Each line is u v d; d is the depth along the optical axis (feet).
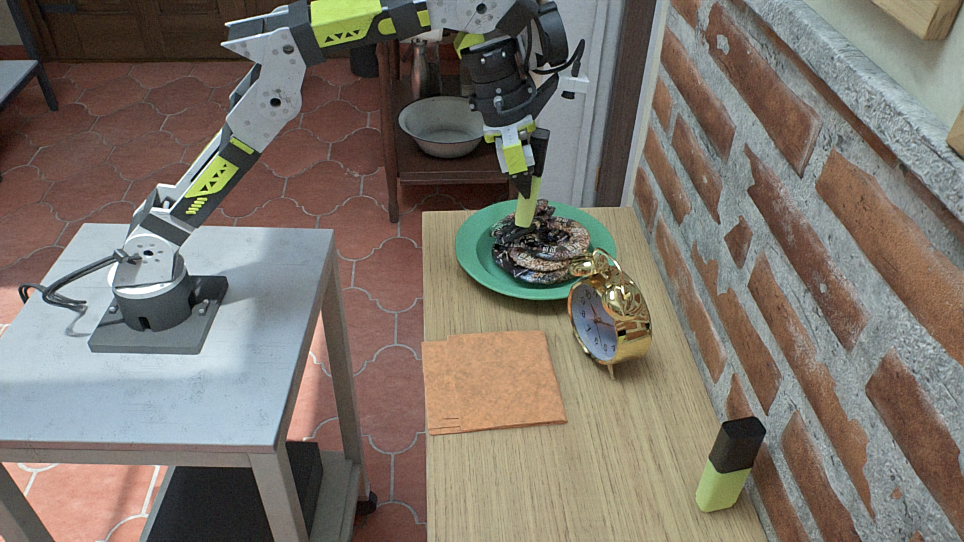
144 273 2.964
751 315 2.447
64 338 3.143
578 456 2.614
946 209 1.505
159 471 5.639
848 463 1.893
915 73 1.619
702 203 2.859
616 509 2.453
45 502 5.408
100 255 3.581
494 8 2.541
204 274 3.491
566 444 2.653
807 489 2.098
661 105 3.303
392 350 6.689
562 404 2.773
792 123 2.126
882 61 1.734
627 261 3.482
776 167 2.255
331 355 4.259
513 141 2.687
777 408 2.285
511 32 2.604
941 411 1.543
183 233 2.897
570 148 7.256
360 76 11.052
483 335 3.022
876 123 1.658
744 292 2.499
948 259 1.514
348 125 9.909
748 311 2.472
